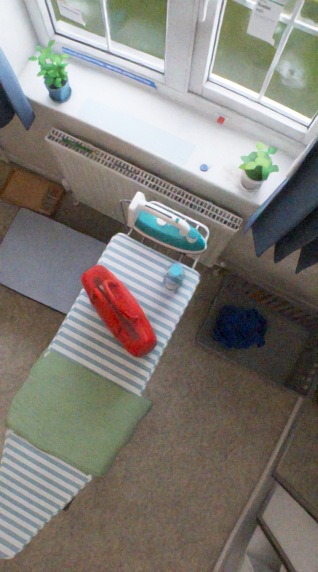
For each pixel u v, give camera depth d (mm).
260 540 1768
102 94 1302
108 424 1109
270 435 1943
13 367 2005
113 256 1215
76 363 1150
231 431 1947
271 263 1738
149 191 1408
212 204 1386
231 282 1970
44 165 2052
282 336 2036
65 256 1820
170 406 1970
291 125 1151
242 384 1992
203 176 1244
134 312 981
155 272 1205
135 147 1274
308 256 1180
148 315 1179
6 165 2226
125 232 2149
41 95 1303
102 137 1401
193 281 1200
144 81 1274
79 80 1314
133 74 1264
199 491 1890
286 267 1692
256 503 1797
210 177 1243
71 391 1133
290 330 2042
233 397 1979
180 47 1041
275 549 1486
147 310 1182
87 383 1137
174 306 1185
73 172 1652
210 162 1253
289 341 2031
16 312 2061
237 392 1984
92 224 2157
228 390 1986
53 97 1273
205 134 1273
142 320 984
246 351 2020
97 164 1420
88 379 1140
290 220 957
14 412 1117
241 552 1756
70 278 1800
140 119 1283
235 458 1921
